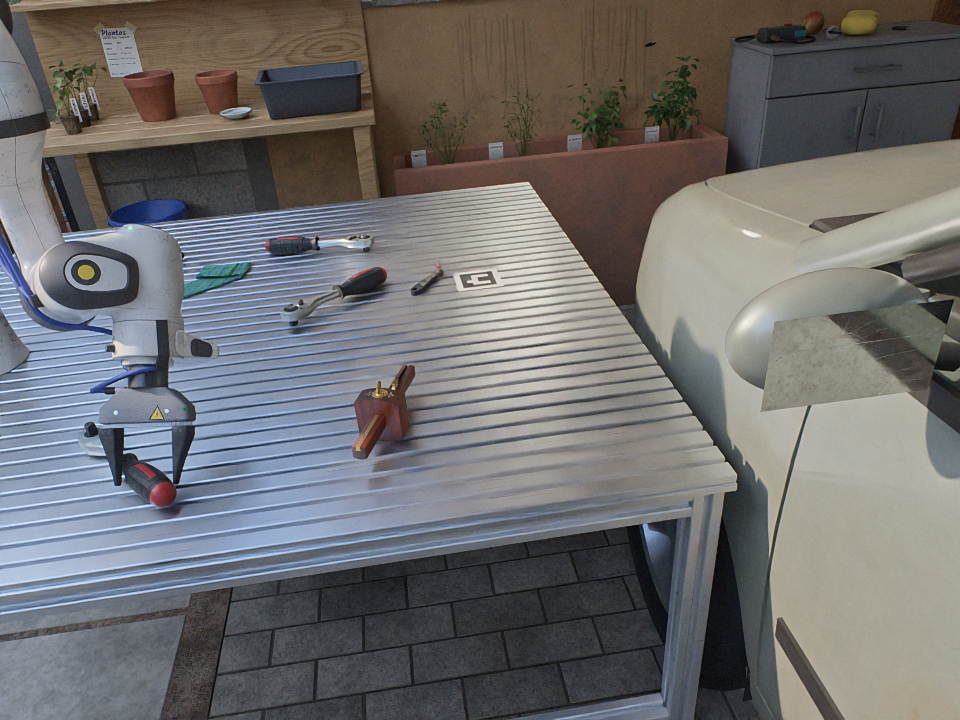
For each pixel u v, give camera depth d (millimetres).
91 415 1165
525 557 1804
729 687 1279
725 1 2649
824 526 825
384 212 1891
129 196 2707
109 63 2465
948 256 672
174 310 994
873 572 745
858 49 2480
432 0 2502
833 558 813
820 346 561
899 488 702
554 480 952
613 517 958
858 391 588
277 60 2529
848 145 2646
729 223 1116
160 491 933
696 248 1140
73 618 1724
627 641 1574
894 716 733
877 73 2530
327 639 1629
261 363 1264
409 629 1638
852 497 771
